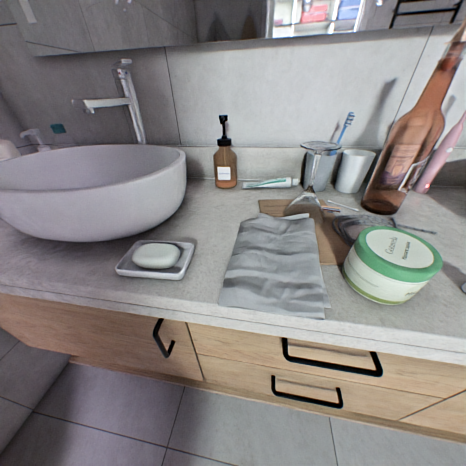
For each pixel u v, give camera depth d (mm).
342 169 518
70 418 779
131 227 349
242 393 703
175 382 736
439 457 669
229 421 758
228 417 767
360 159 477
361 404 460
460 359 247
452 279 293
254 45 463
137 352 511
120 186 295
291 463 668
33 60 561
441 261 229
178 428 746
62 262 348
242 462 673
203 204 512
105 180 569
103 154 543
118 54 519
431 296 270
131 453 698
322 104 508
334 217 434
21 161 453
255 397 693
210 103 550
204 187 602
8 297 438
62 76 573
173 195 383
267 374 448
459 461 661
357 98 489
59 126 573
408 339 241
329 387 432
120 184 294
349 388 417
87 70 553
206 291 288
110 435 736
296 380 440
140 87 556
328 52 449
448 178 542
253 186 575
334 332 259
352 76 467
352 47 438
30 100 630
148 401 814
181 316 304
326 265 323
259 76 496
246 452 691
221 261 338
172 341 421
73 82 577
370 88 474
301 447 697
